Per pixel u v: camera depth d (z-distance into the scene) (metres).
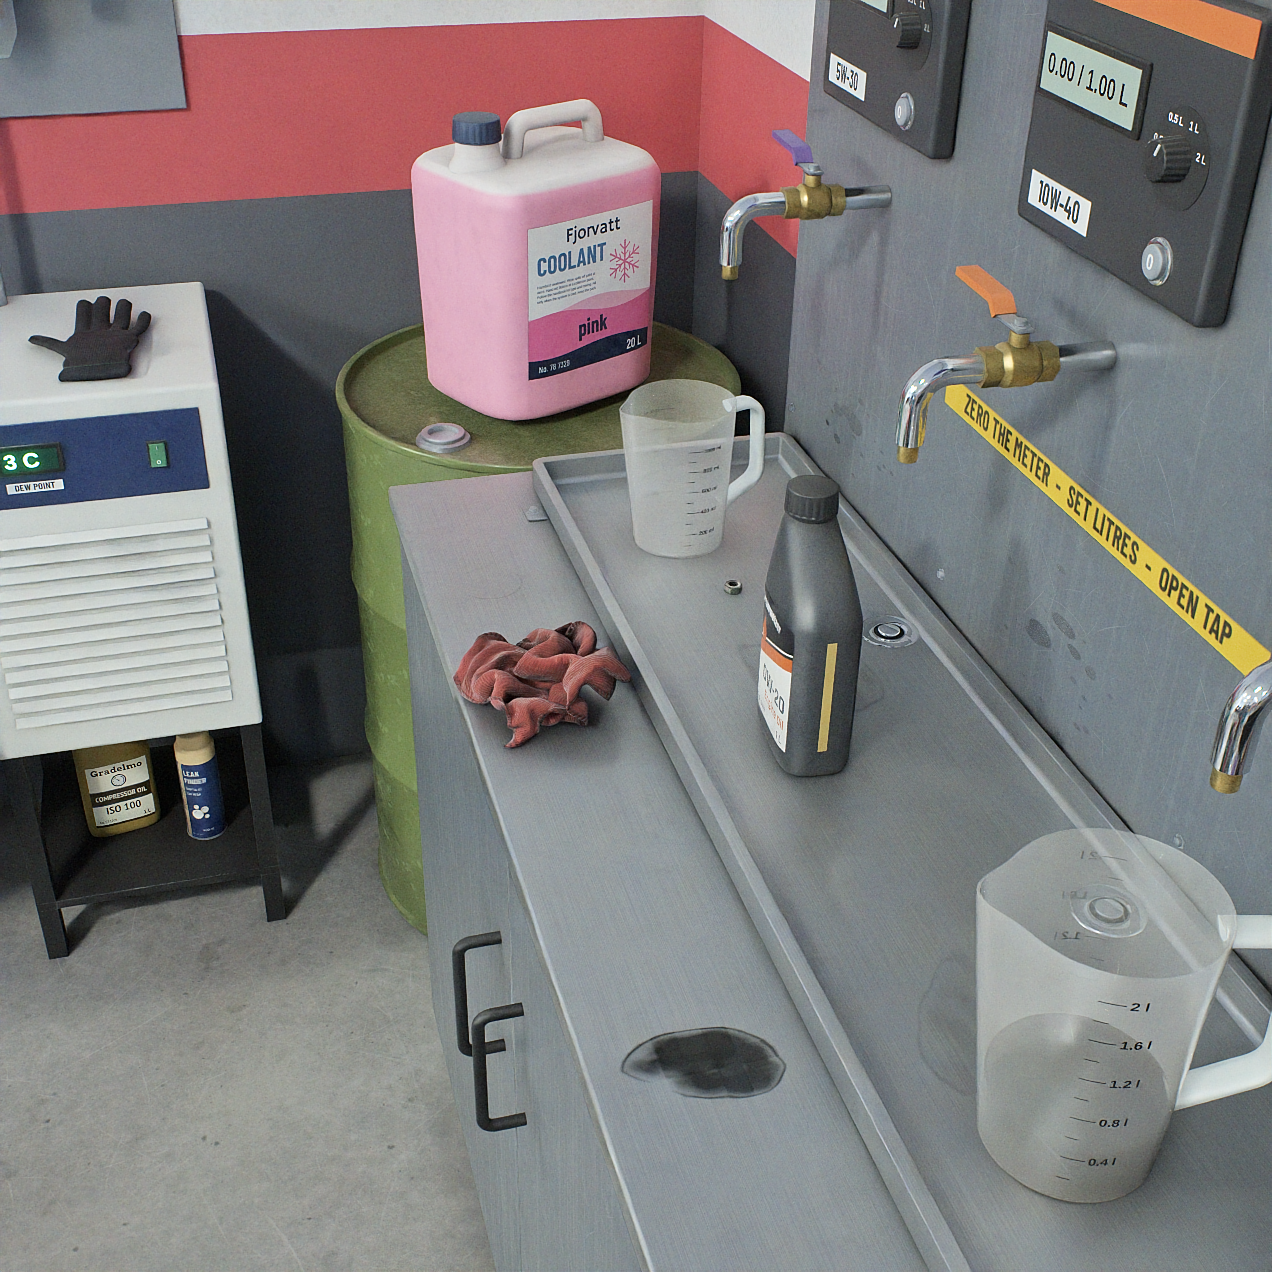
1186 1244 0.964
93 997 2.437
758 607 1.595
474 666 1.468
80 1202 2.118
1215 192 1.018
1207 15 1.001
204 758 2.504
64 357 2.143
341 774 2.927
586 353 2.164
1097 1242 0.964
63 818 2.623
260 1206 2.117
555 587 1.634
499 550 1.699
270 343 2.524
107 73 2.243
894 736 1.410
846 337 1.692
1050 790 1.345
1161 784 1.215
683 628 1.558
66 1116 2.240
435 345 2.201
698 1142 1.031
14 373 2.094
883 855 1.270
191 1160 2.179
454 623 1.571
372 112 2.383
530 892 1.234
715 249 2.541
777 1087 1.072
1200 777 1.164
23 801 2.342
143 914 2.597
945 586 1.538
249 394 2.558
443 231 2.088
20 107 2.235
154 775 2.582
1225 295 1.049
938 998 1.136
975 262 1.393
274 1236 2.078
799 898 1.224
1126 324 1.179
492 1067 1.652
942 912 1.214
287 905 2.621
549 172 2.033
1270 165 1.000
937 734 1.413
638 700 1.462
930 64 1.372
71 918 2.586
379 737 2.459
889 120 1.465
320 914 2.604
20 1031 2.375
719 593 1.617
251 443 2.602
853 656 1.294
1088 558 1.275
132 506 2.134
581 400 2.196
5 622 2.170
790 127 2.165
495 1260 1.878
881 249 1.578
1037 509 1.344
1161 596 1.181
